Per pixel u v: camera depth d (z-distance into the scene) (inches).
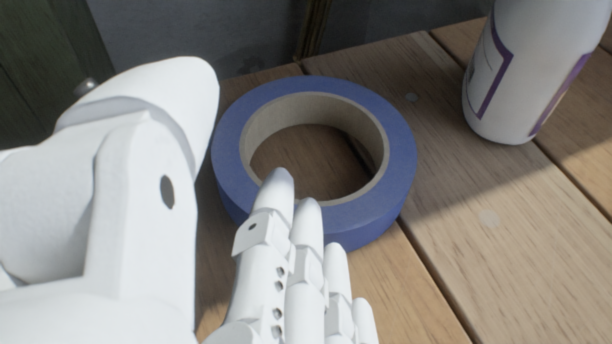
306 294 4.66
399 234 8.84
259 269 4.03
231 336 3.22
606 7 7.62
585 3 7.52
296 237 5.58
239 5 40.75
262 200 5.13
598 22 7.69
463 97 10.99
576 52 8.03
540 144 10.57
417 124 10.79
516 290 8.15
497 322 7.76
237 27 42.53
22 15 19.86
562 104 11.45
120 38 38.43
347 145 10.31
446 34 13.25
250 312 3.52
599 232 9.00
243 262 4.21
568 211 9.31
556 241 8.84
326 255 6.34
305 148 10.19
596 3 7.51
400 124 9.40
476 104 10.11
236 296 3.80
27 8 19.71
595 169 10.08
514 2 8.41
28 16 20.00
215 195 9.28
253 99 9.74
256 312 3.53
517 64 8.64
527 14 8.06
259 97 9.78
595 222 9.15
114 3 35.82
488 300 8.01
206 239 8.62
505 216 9.18
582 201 9.49
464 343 7.52
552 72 8.44
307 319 4.36
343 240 8.02
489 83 9.47
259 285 3.84
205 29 41.25
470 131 10.70
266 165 9.84
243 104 9.63
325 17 40.55
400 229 8.93
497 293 8.10
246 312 3.53
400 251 8.60
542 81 8.68
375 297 7.99
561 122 11.02
